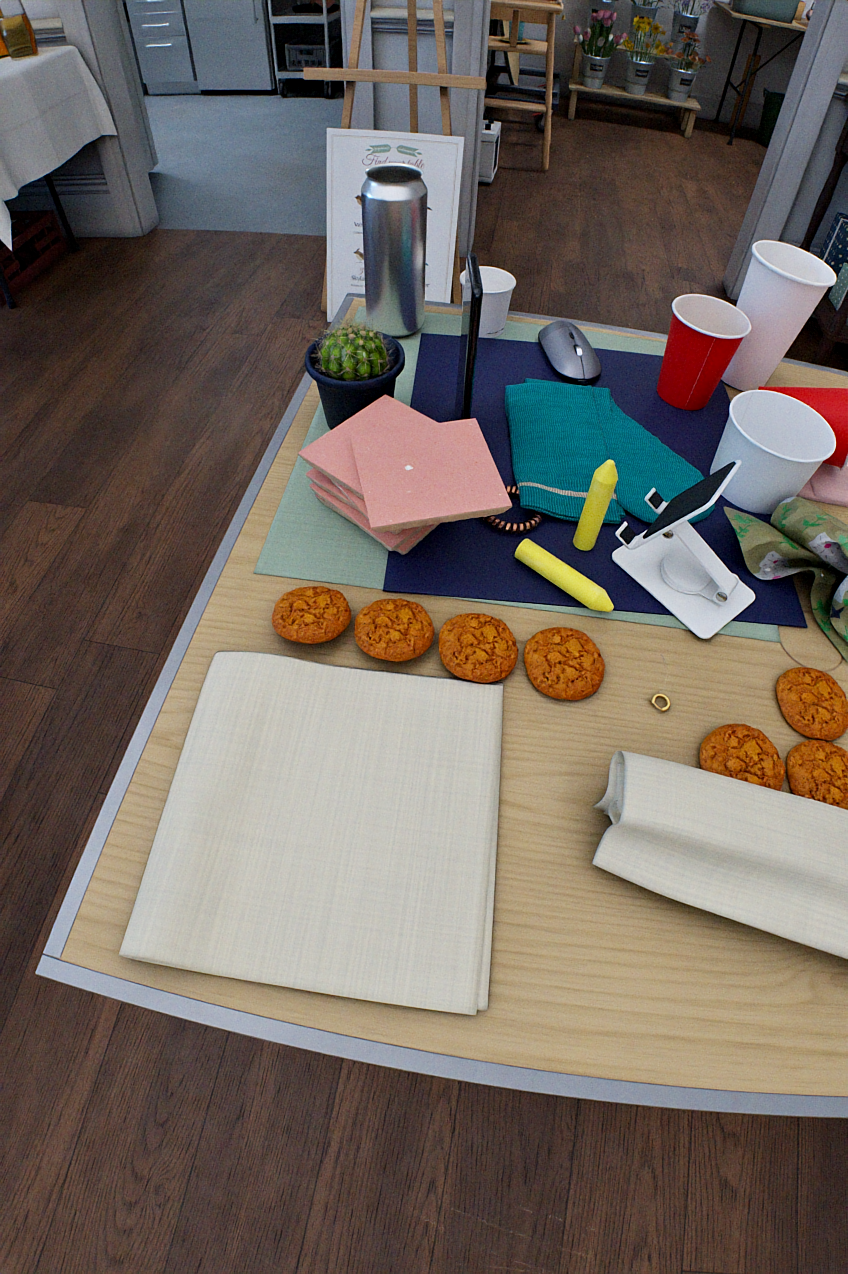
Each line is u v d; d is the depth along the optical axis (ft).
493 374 2.125
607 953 1.126
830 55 5.144
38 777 3.846
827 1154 2.703
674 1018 1.058
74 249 8.041
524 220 8.680
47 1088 2.867
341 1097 2.928
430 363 2.153
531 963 1.116
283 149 10.444
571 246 8.217
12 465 5.505
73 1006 3.109
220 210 8.774
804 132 5.792
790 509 1.636
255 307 7.068
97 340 6.695
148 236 8.279
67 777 3.855
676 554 1.627
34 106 5.821
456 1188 2.695
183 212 8.759
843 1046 1.013
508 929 1.151
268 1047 3.052
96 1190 2.615
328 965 1.094
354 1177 2.718
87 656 4.366
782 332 1.909
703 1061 1.014
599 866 1.184
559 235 8.416
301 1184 2.692
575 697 1.416
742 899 1.106
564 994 1.085
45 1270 2.394
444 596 1.586
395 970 1.092
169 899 1.119
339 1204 2.646
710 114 12.992
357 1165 2.750
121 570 4.812
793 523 1.604
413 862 1.206
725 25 11.444
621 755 1.258
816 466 1.618
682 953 1.123
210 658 1.475
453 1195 2.677
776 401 1.759
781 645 1.525
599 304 7.286
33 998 3.116
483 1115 2.888
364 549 1.670
